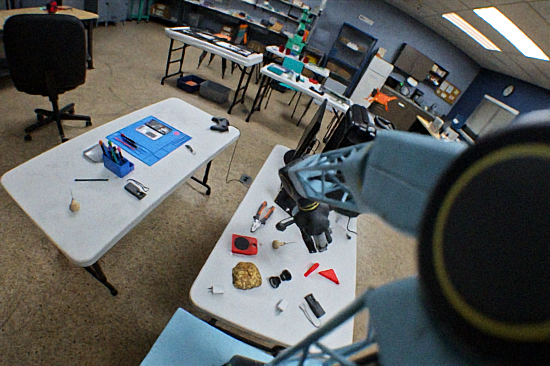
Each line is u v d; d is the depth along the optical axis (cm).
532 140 6.7
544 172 5.9
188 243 148.1
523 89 323.7
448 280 8.8
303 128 350.1
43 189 70.6
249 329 68.6
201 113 153.6
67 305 90.2
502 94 374.6
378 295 14.0
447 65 496.2
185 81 317.2
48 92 124.7
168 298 117.4
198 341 47.4
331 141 136.1
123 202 83.5
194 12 566.5
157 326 104.1
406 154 16.5
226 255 85.8
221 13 508.8
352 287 95.4
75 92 212.6
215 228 165.3
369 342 21.7
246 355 48.9
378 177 19.2
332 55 513.9
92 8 363.7
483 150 9.0
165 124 129.5
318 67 403.5
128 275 116.6
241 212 104.2
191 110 151.9
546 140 6.2
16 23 81.4
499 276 6.6
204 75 369.6
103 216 75.6
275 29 520.3
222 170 213.4
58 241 61.5
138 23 504.4
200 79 326.1
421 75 506.6
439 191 11.2
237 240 89.9
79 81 139.9
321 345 18.5
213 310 68.8
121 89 250.0
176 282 126.1
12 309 74.6
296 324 75.0
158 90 278.8
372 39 518.2
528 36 184.7
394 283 13.3
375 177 19.6
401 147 17.3
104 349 84.9
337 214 128.8
